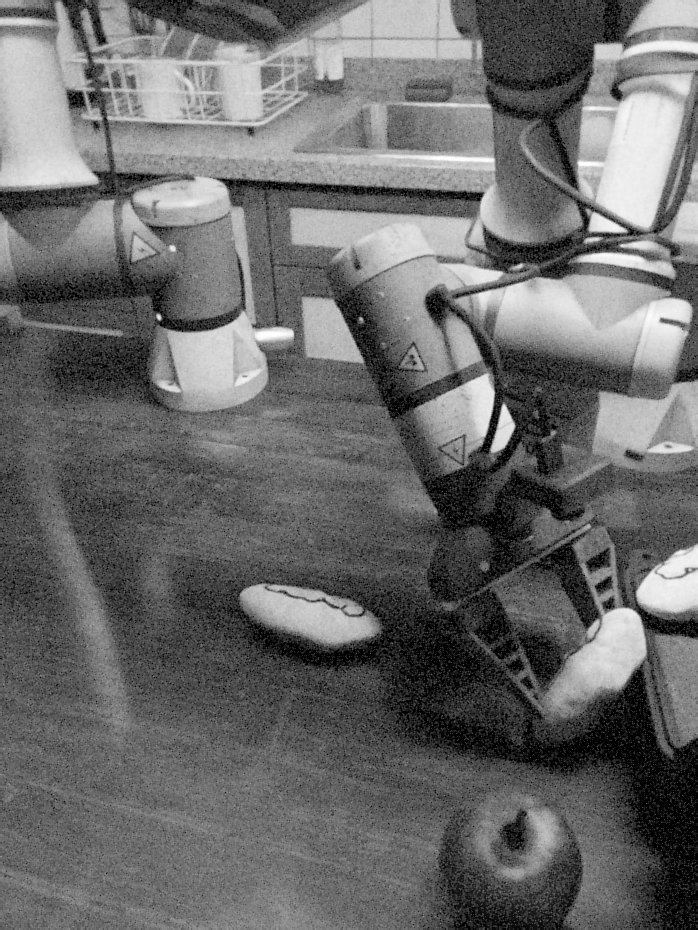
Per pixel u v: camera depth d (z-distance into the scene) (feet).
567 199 1.923
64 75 5.364
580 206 1.814
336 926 1.245
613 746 1.494
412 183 4.108
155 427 2.466
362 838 1.360
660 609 1.392
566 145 1.789
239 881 1.307
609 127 4.421
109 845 1.364
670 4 1.370
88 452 2.361
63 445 2.396
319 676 1.648
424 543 1.982
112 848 1.359
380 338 1.360
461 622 1.344
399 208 4.274
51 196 2.172
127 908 1.277
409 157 4.176
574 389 1.725
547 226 1.947
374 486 2.183
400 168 4.078
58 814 1.413
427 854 1.335
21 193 2.160
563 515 1.157
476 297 1.539
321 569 1.914
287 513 2.096
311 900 1.279
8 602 1.853
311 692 1.615
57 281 2.275
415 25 5.461
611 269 1.447
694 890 1.277
